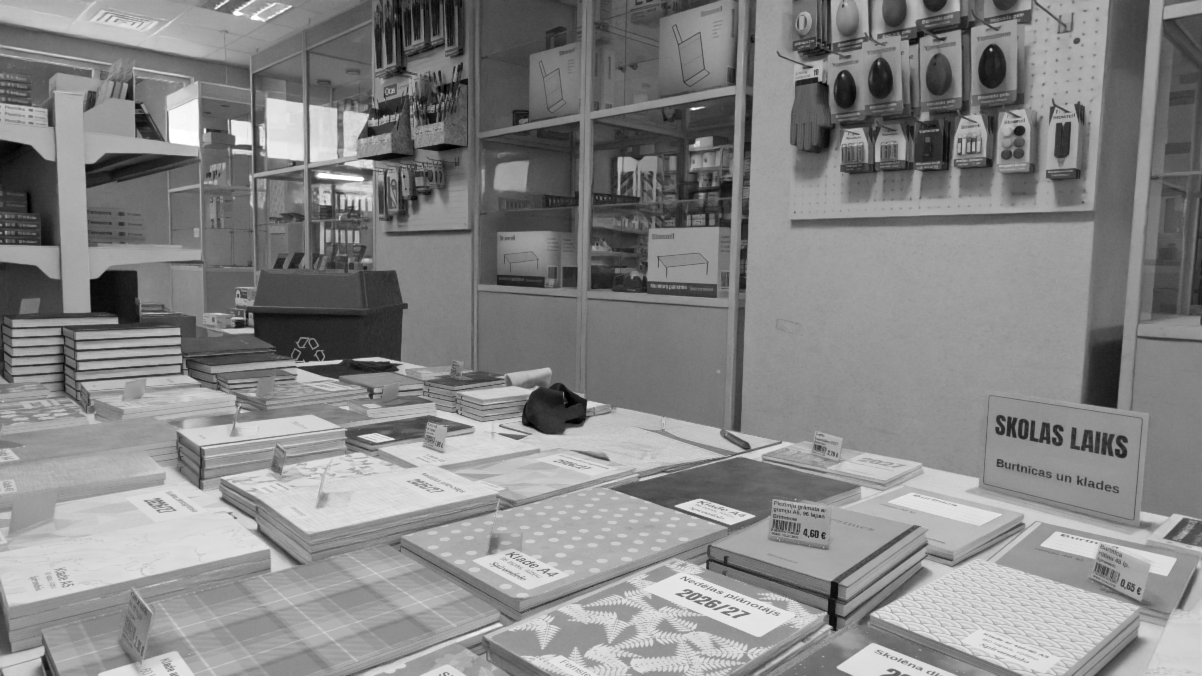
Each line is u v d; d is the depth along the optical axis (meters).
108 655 0.576
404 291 3.984
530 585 0.714
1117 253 1.918
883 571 0.754
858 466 1.221
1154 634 0.705
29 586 0.676
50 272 1.975
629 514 0.921
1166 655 0.586
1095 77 1.726
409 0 3.696
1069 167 1.729
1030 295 1.860
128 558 0.742
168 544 0.780
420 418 1.468
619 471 1.134
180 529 0.823
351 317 3.150
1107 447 1.020
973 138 1.860
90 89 2.310
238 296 5.349
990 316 1.928
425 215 3.768
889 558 0.766
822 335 2.267
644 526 0.880
